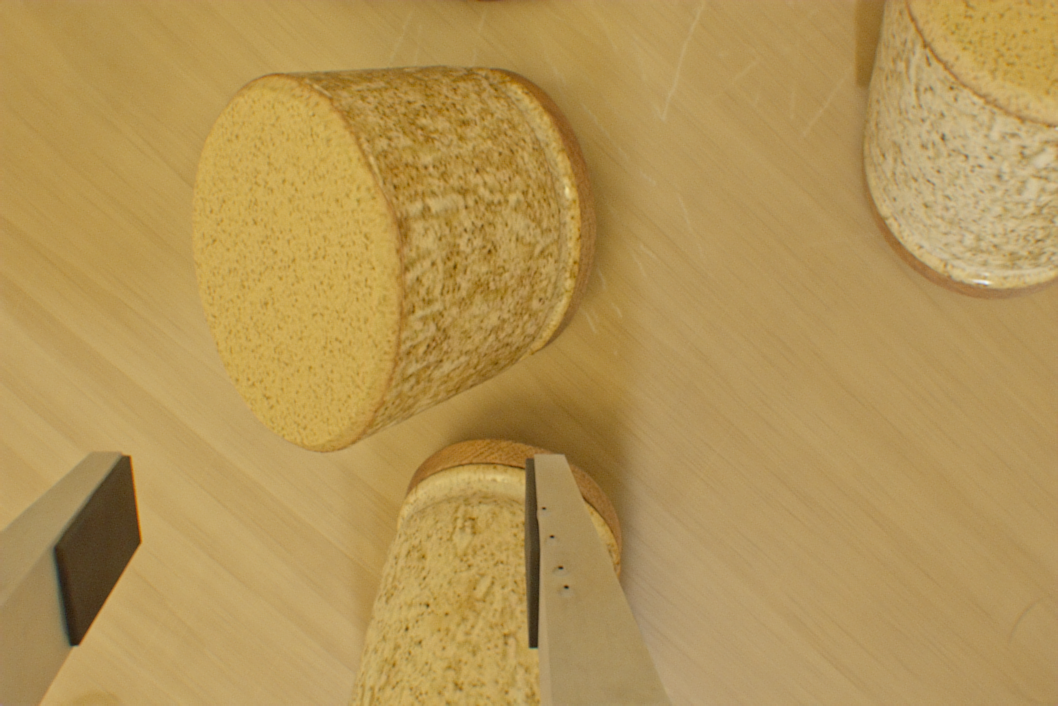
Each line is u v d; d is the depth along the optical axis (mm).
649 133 478
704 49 469
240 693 552
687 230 487
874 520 515
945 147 344
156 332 509
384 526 527
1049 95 298
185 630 545
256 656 546
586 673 132
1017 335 491
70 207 497
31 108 488
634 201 485
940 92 326
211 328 380
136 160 491
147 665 551
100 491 176
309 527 529
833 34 464
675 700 541
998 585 519
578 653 136
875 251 485
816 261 487
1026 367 494
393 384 327
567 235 403
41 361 515
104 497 176
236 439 520
